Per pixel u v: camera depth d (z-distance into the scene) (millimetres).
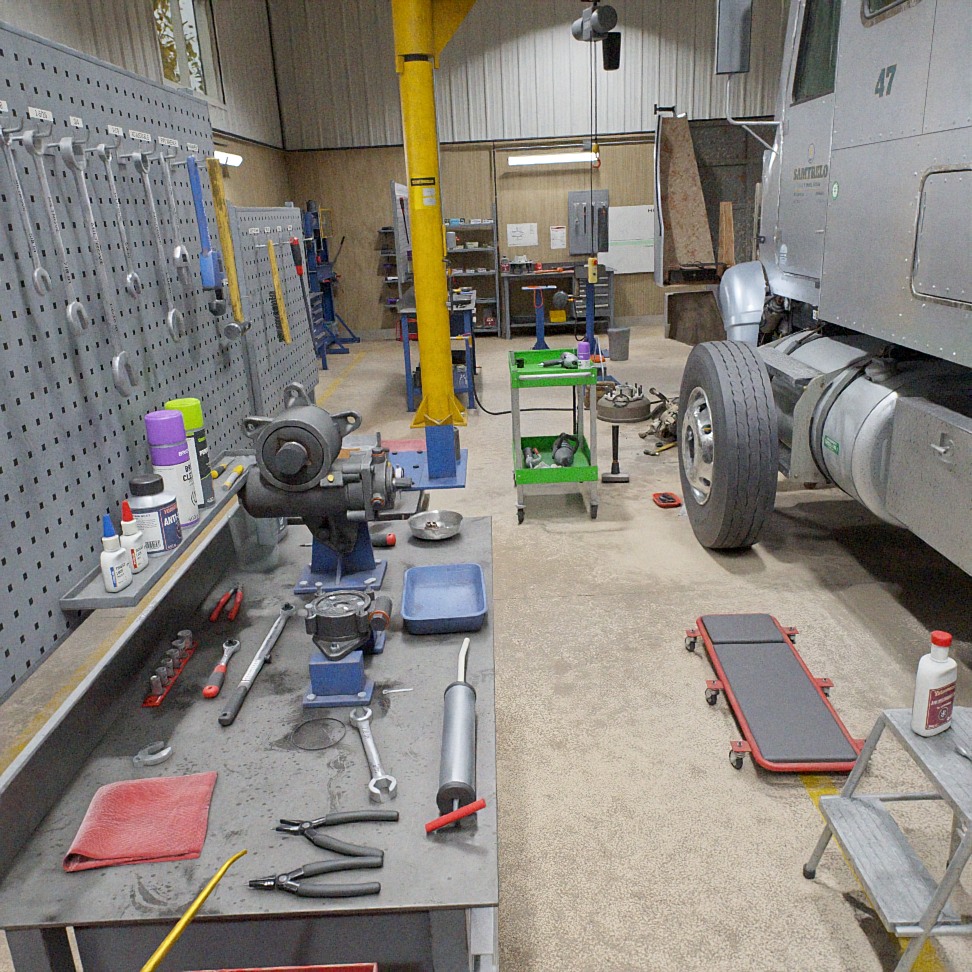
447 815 1176
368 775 1312
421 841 1169
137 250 1596
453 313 6994
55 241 1212
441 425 2669
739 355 3999
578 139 11571
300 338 2886
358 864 1123
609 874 2294
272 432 1795
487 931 1284
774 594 3844
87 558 1348
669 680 3199
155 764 1368
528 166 11675
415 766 1327
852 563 4123
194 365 1868
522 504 4819
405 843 1167
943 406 2981
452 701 1402
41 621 1208
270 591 1980
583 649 3452
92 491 1374
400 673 1597
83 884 1128
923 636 3424
